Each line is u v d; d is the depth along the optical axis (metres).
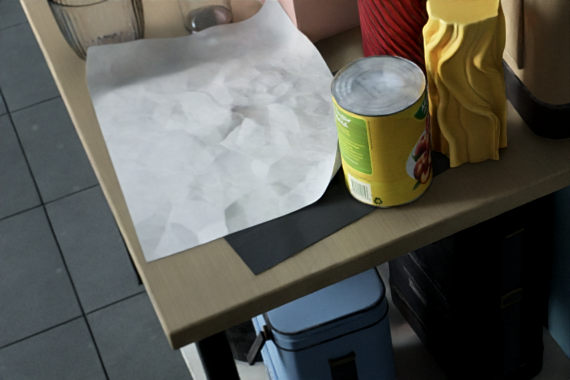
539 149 0.956
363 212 0.907
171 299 0.848
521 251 1.237
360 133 0.855
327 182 0.926
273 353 1.140
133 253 0.884
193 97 1.021
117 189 0.937
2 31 2.393
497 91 0.902
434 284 1.305
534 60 0.910
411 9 0.973
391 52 1.001
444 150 0.950
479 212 0.914
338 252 0.877
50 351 1.760
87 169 2.066
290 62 1.054
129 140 0.981
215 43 1.080
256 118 0.996
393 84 0.865
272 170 0.946
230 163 0.954
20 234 1.950
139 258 0.879
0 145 2.123
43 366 1.739
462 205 0.910
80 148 2.109
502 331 1.315
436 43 0.854
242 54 1.067
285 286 0.854
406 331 1.490
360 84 0.866
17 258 1.908
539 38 0.888
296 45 1.061
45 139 2.132
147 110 1.010
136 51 1.048
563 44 0.884
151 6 1.131
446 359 1.399
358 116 0.842
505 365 1.364
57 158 2.091
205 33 1.082
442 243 1.234
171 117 1.002
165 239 0.893
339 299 1.062
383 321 1.082
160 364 1.735
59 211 1.988
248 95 1.021
